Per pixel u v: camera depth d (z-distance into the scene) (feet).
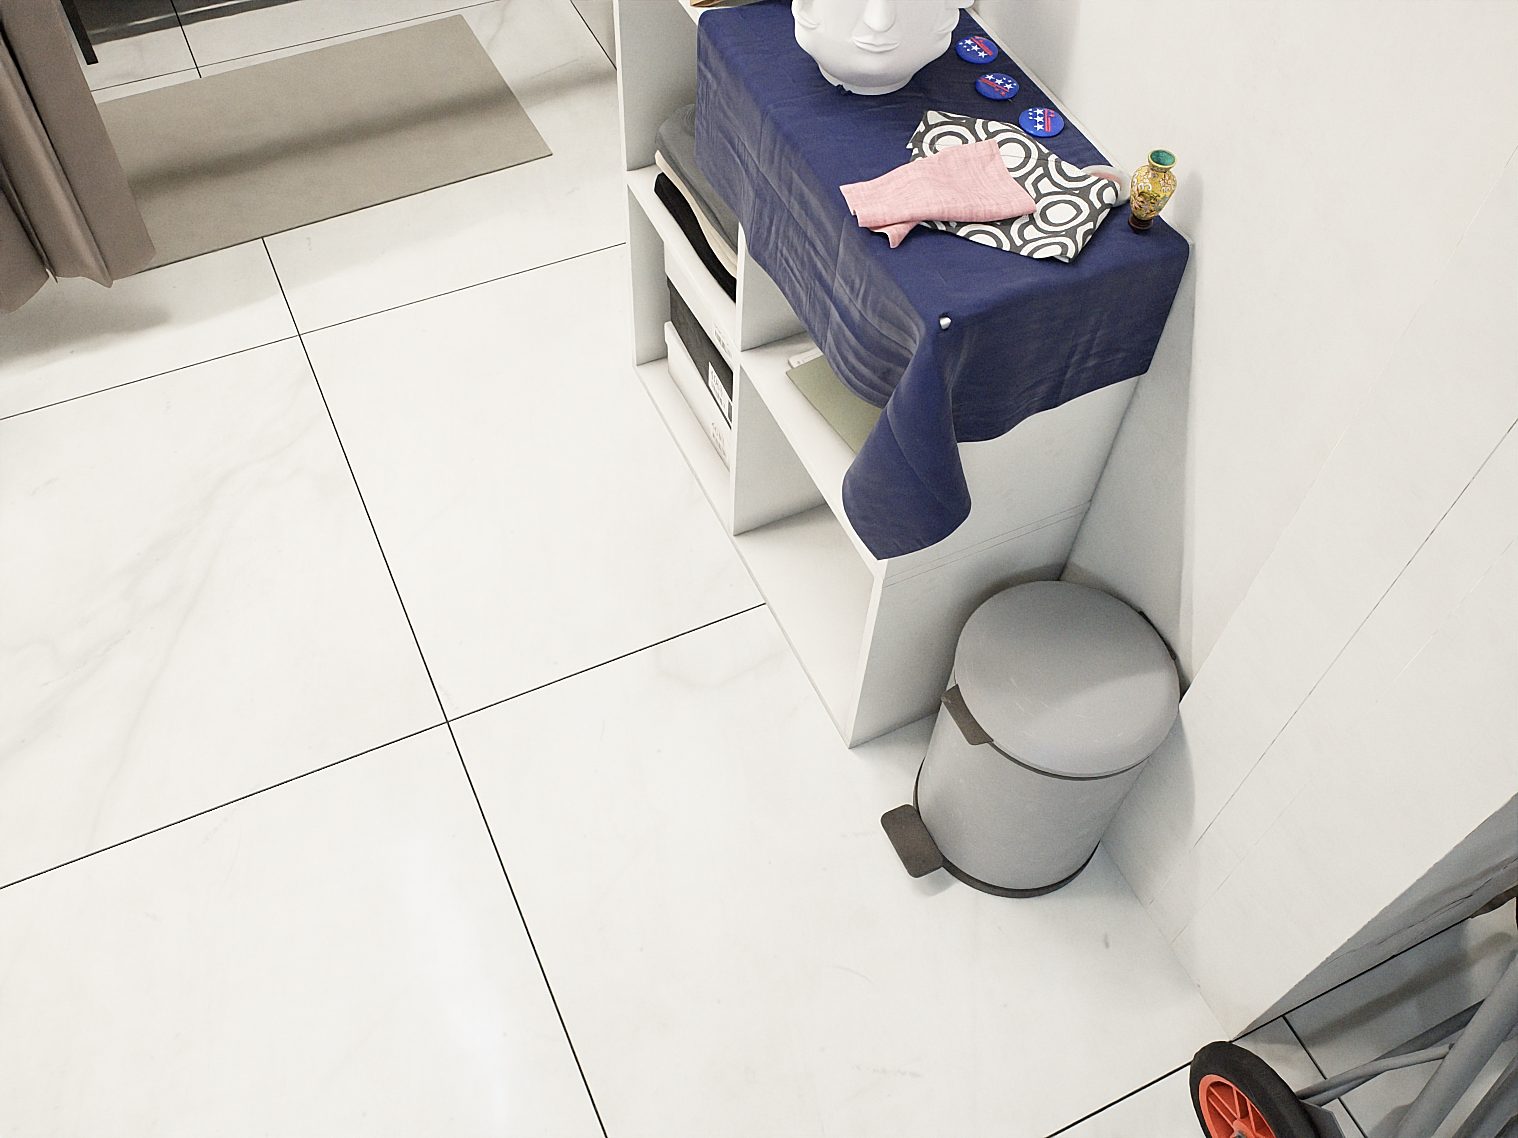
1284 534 3.965
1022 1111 5.119
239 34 8.897
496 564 6.500
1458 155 3.136
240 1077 5.090
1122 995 5.390
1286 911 4.626
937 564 4.982
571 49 8.930
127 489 6.684
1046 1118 5.107
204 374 7.144
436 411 7.051
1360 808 4.067
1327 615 3.909
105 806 5.706
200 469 6.773
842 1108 5.102
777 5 4.731
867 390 4.475
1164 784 5.104
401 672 6.134
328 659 6.160
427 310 7.478
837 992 5.357
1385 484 3.521
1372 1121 5.143
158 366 7.166
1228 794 4.716
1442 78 3.106
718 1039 5.234
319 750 5.893
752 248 4.862
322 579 6.414
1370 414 3.487
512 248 7.794
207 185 7.988
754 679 6.178
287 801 5.748
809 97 4.430
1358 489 3.619
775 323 5.482
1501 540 3.235
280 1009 5.242
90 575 6.381
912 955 5.455
